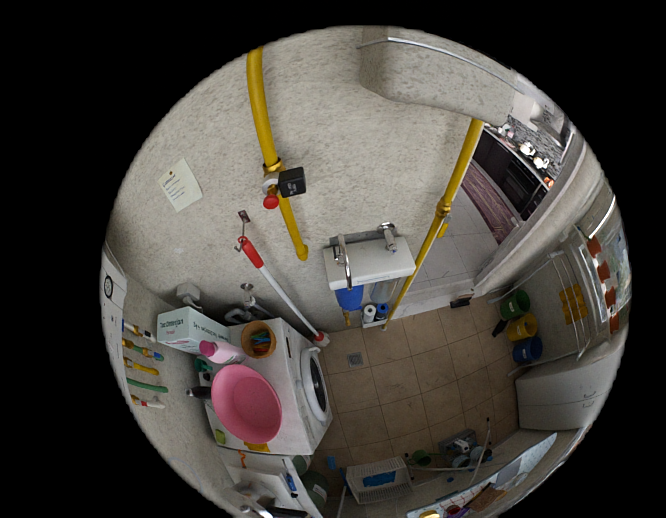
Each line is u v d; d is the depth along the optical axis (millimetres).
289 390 683
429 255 1956
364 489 1034
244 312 796
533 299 1509
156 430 181
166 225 291
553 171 1531
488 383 1466
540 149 1549
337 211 485
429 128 294
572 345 943
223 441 511
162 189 203
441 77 98
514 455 790
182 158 180
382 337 1631
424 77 102
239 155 255
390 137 312
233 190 323
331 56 118
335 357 1551
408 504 724
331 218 503
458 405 1397
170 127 87
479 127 231
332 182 397
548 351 1276
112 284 116
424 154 361
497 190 2591
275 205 262
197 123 135
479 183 2591
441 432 1297
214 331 622
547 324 1314
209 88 73
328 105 222
